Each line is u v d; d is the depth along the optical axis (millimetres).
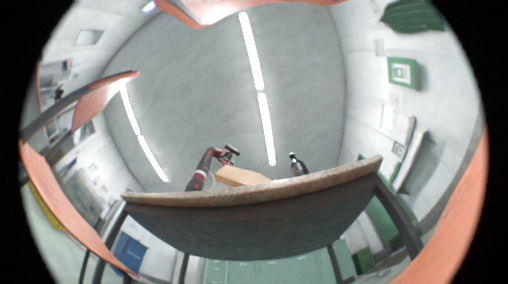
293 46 1490
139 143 2417
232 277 1261
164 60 1472
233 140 2478
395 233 704
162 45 1271
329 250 506
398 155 853
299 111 2158
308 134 2417
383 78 802
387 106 930
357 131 1838
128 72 145
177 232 347
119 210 860
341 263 1022
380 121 1168
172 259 1431
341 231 400
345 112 2088
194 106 2063
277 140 2492
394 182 960
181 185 3224
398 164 861
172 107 2029
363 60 1013
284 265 1334
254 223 268
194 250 510
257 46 1520
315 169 2945
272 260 1455
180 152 2606
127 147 2459
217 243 377
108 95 164
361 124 1672
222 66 1702
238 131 2375
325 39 1315
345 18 713
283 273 1217
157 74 1603
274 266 1355
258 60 1664
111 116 1845
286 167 2879
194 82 1815
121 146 2424
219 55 1585
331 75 1720
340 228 368
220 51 1544
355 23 622
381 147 1247
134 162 2767
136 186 3105
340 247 1266
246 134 2413
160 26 973
